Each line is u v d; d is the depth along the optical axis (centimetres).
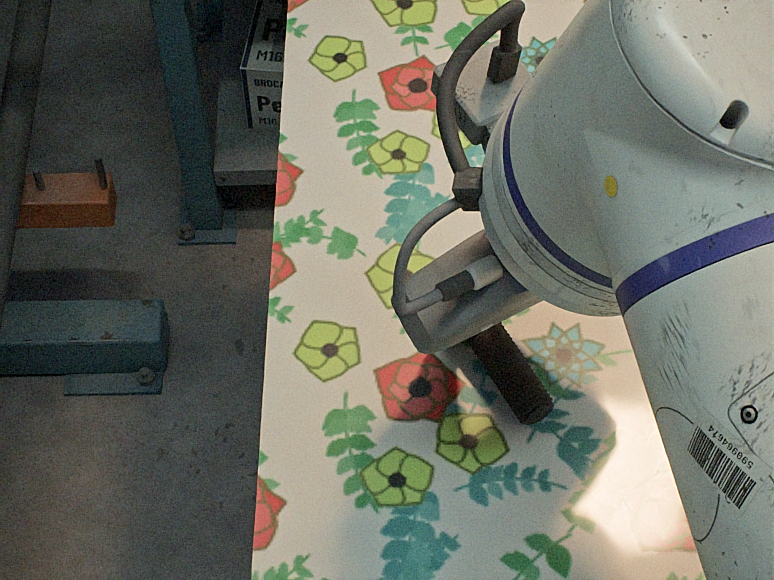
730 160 43.7
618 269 47.6
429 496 71.1
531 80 53.4
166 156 188.5
